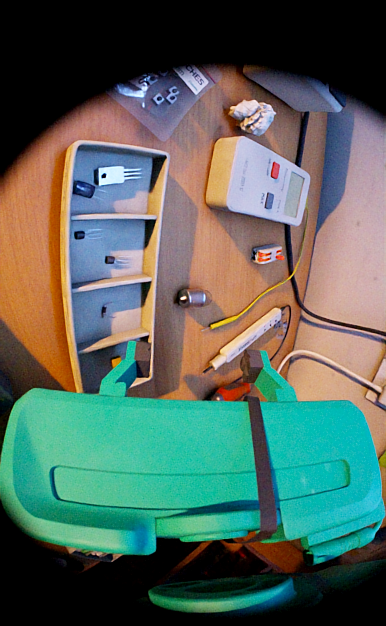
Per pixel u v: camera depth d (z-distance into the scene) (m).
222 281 0.243
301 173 0.217
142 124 0.121
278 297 0.335
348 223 0.313
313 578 0.070
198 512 0.091
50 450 0.091
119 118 0.109
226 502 0.099
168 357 0.235
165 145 0.140
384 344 0.345
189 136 0.147
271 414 0.132
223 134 0.164
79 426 0.103
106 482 0.092
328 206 0.322
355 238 0.316
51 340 0.146
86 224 0.129
